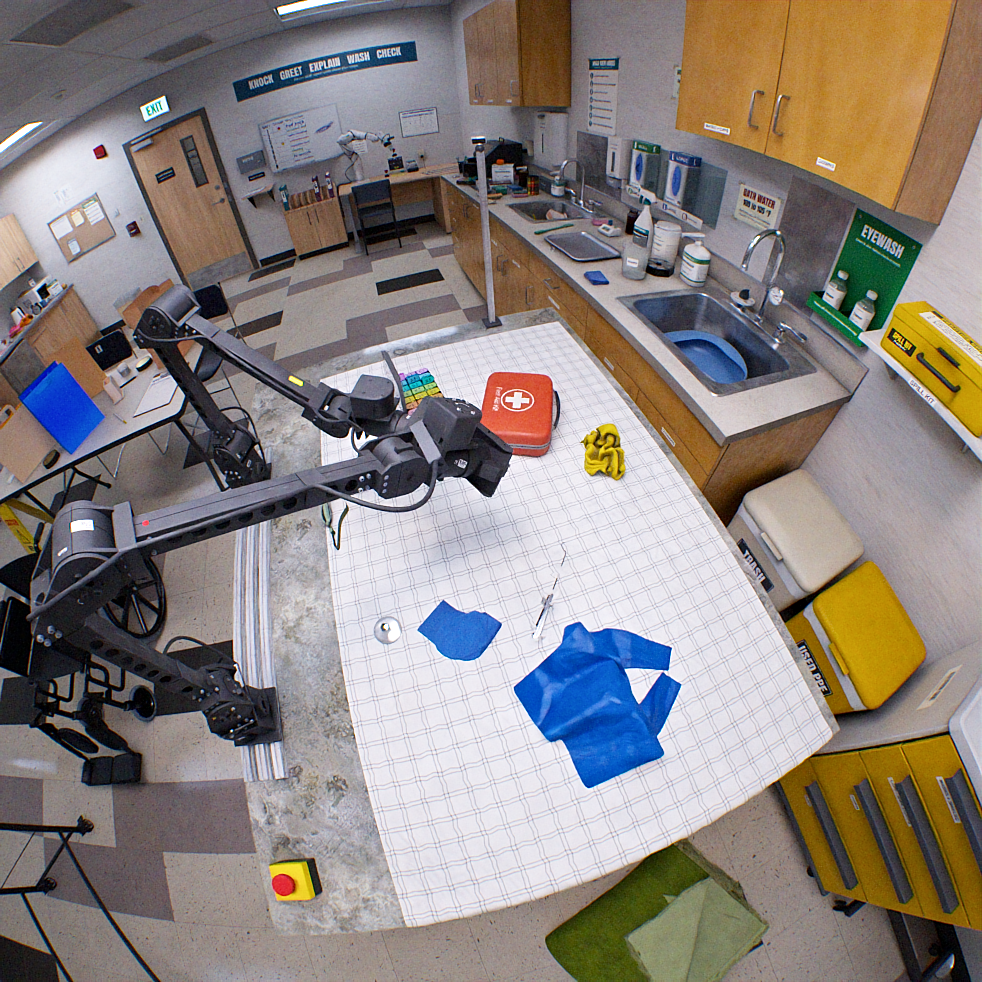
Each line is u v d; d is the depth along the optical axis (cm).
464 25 185.9
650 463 99.7
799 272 101.6
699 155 118.7
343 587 84.1
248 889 87.1
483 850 51.4
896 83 30.7
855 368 92.0
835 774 68.7
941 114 29.1
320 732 65.0
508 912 87.0
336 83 293.2
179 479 212.6
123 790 103.3
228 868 91.2
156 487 210.1
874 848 50.3
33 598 24.6
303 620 79.5
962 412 49.6
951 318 57.6
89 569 25.2
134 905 71.7
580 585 81.5
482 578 84.0
